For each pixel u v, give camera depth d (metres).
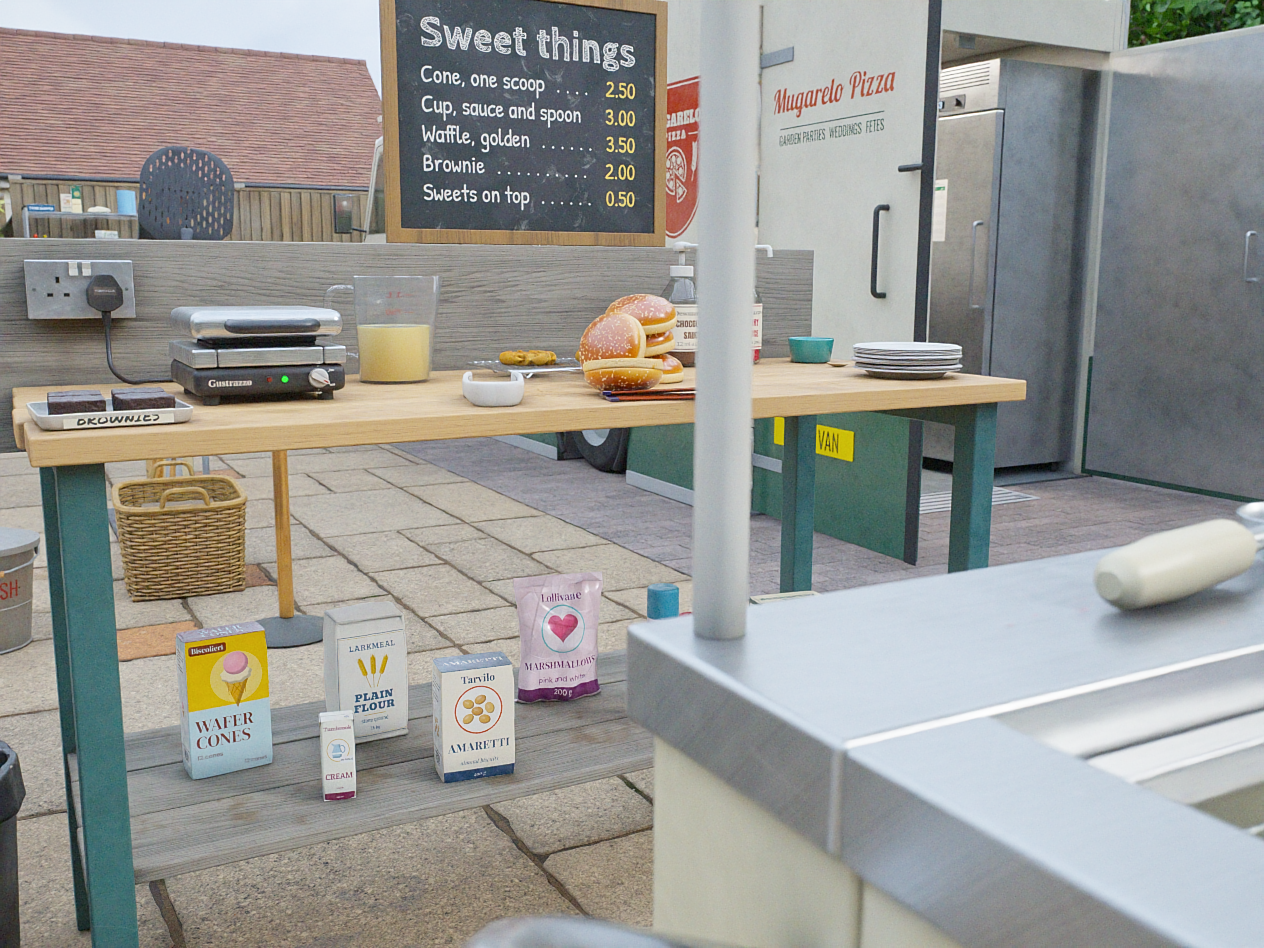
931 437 6.071
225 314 1.534
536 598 2.007
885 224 4.093
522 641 2.013
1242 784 0.461
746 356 0.439
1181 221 5.361
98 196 10.992
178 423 1.375
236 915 1.922
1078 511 5.169
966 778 0.332
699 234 0.435
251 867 2.076
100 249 1.802
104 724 1.371
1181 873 0.280
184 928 1.885
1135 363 5.627
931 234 3.935
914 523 4.060
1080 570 0.562
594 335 1.804
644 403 1.616
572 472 6.086
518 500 5.360
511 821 2.255
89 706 1.360
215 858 1.515
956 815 0.315
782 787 0.385
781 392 1.753
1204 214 5.263
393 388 1.784
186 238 4.352
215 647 1.710
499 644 3.307
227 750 1.742
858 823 0.351
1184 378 5.413
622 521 4.918
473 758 1.724
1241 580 0.545
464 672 1.698
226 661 1.722
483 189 2.088
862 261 4.221
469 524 4.861
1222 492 5.302
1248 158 5.069
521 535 4.653
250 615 3.570
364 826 1.608
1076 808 0.313
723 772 0.416
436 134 2.032
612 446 5.909
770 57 4.631
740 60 0.418
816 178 4.430
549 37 2.104
